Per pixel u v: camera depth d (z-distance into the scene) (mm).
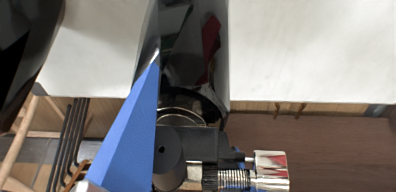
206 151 109
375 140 1390
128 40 225
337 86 248
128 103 84
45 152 1955
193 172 106
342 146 1386
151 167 65
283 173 102
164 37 113
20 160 1935
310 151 1385
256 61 231
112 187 52
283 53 222
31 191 1261
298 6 188
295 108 1544
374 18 190
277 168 104
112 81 268
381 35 201
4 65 140
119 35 221
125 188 54
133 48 231
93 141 1980
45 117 1850
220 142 114
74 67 257
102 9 203
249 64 235
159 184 95
